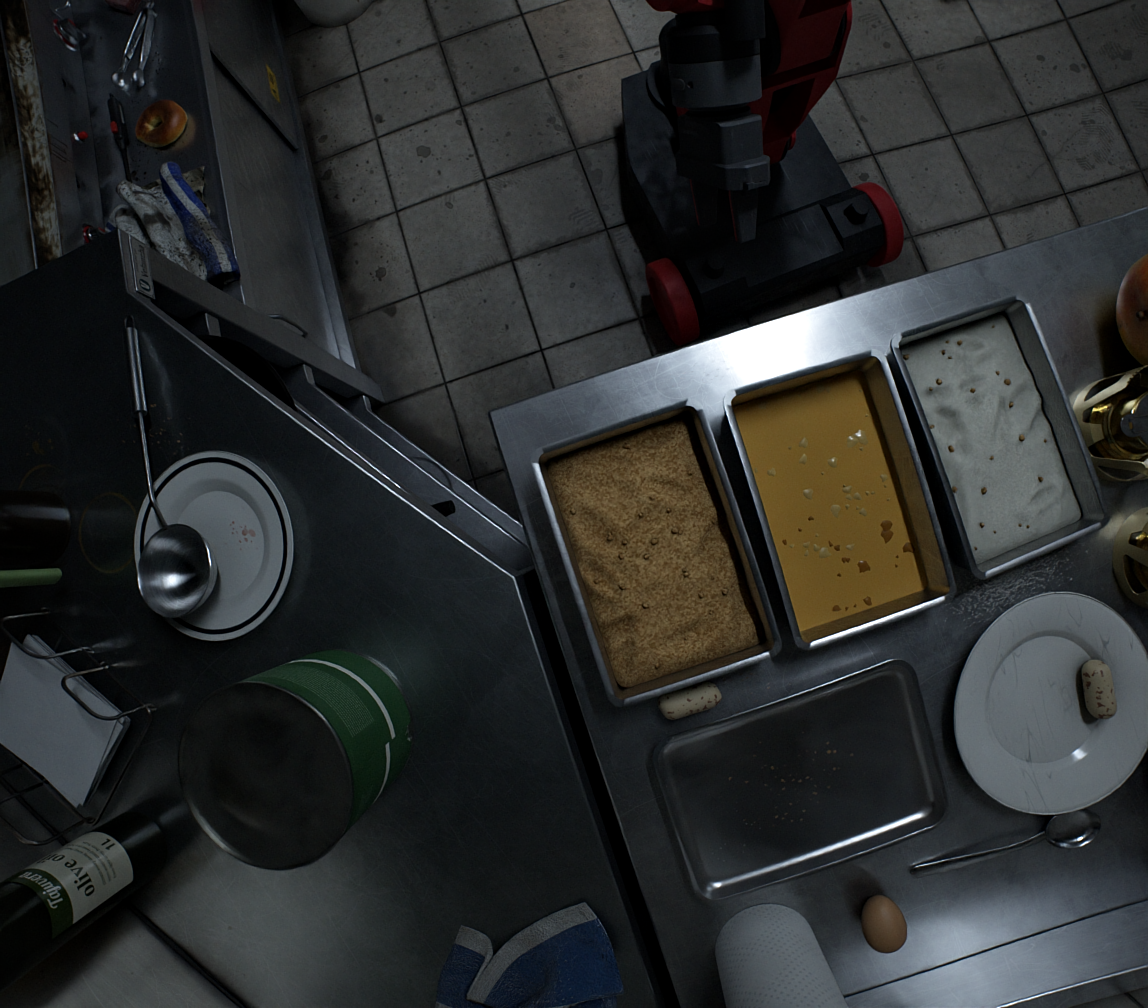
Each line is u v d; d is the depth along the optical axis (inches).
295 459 24.51
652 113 54.50
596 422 23.60
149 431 25.25
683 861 21.98
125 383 25.56
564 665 41.56
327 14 63.58
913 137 58.94
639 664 21.90
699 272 51.21
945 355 21.89
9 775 24.64
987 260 22.77
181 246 38.06
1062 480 21.05
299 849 17.44
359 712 19.61
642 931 27.95
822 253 51.27
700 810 21.96
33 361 26.17
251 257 45.64
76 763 23.25
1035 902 20.58
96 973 20.66
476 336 61.05
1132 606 21.17
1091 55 57.94
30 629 25.09
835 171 52.62
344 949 22.74
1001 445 21.47
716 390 23.32
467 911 22.48
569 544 22.28
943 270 22.91
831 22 32.74
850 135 59.53
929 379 21.86
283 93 61.22
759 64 20.83
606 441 22.75
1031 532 21.01
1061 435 20.99
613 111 61.85
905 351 22.10
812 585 22.09
